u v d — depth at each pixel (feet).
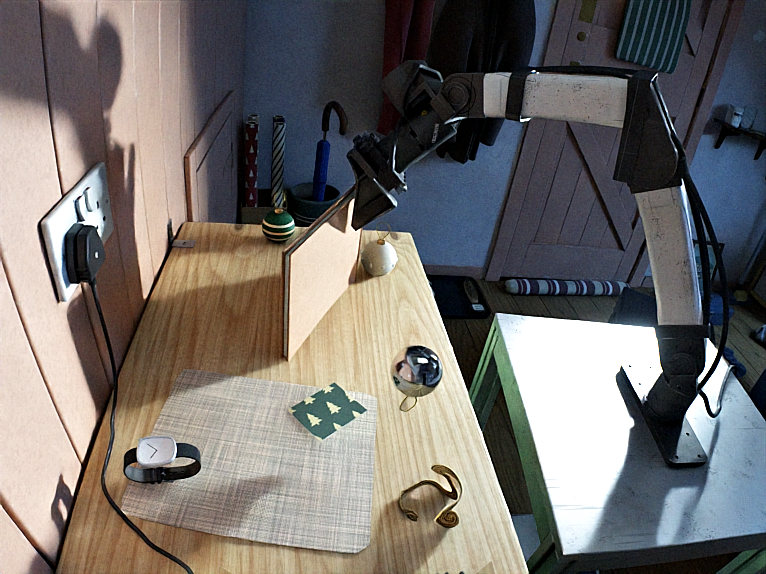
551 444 1.892
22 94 1.040
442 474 1.623
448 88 1.961
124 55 1.733
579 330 2.596
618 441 1.938
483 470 1.780
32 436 1.169
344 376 2.106
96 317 1.693
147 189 2.274
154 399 1.824
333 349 2.242
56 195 1.317
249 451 1.700
